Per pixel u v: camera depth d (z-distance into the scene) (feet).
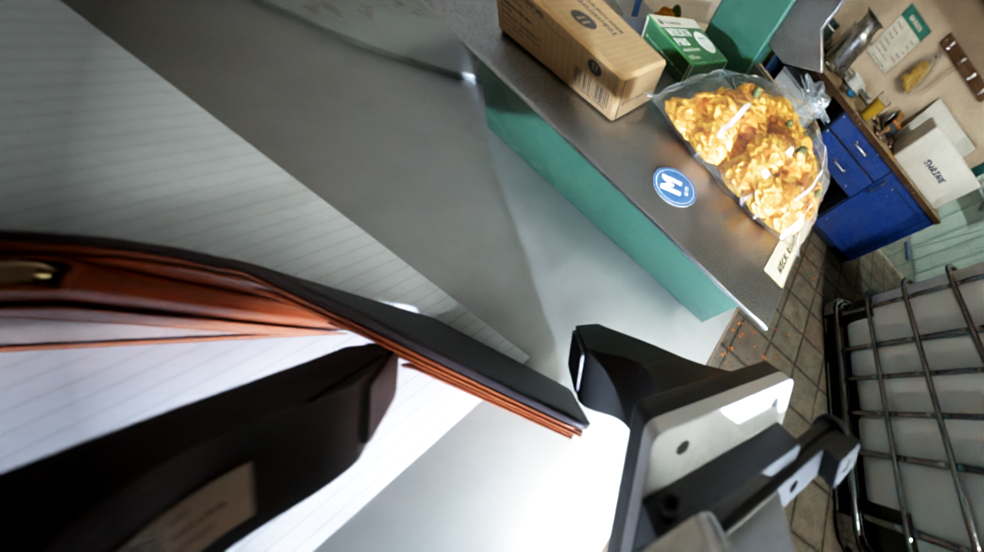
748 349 4.108
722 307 0.688
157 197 0.362
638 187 0.540
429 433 0.413
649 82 0.596
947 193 5.162
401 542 0.362
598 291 0.653
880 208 5.732
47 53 0.359
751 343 4.193
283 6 0.513
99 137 0.356
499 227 0.586
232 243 0.381
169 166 0.378
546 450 0.482
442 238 0.521
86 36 0.382
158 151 0.377
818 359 4.979
